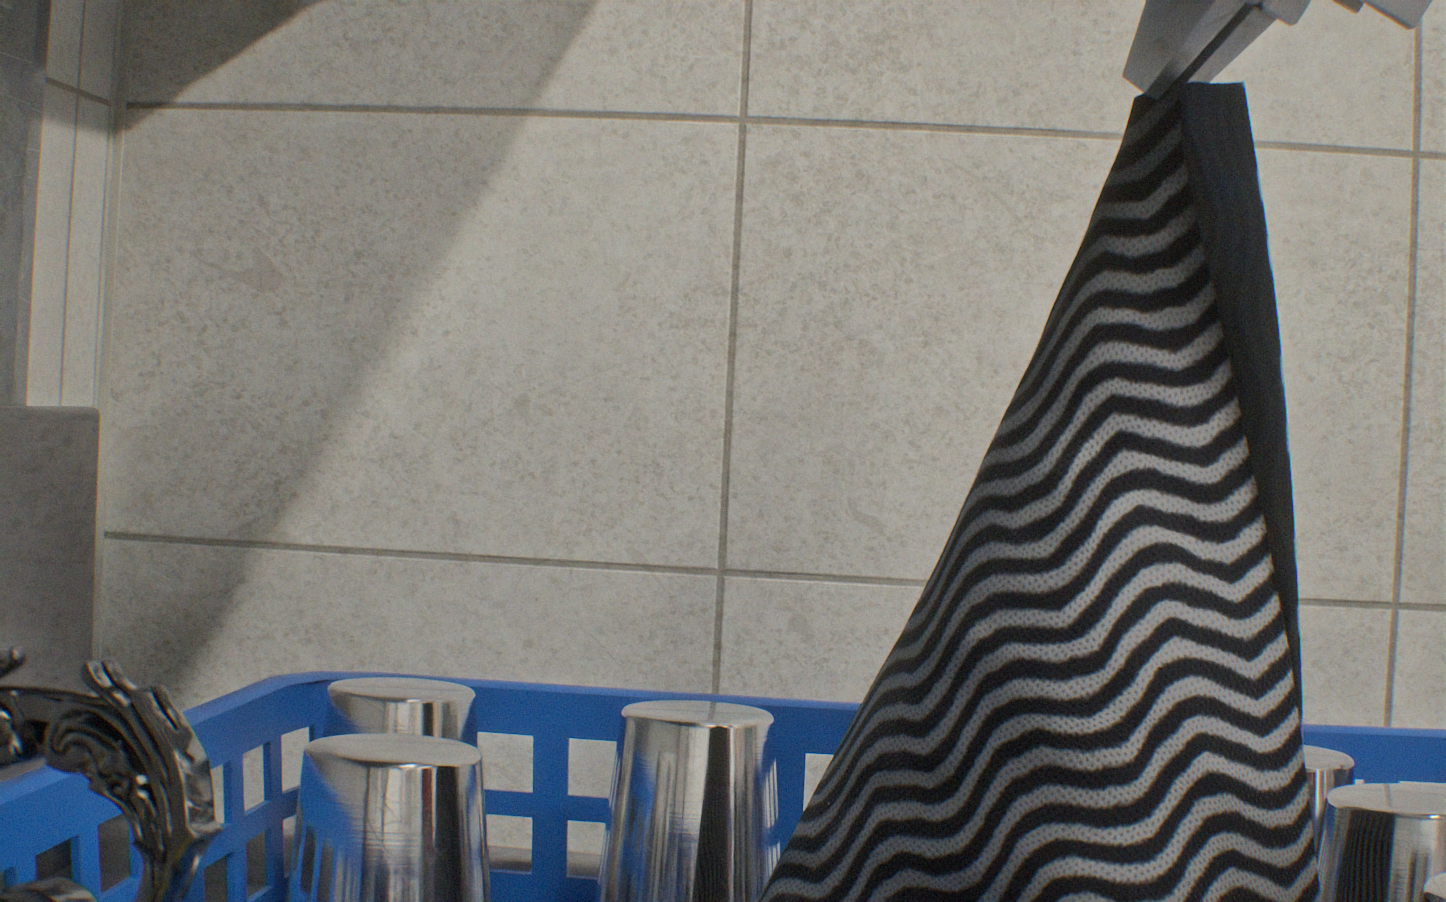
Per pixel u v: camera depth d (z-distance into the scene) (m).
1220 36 0.573
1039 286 0.923
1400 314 0.909
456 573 0.946
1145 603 0.544
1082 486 0.558
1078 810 0.527
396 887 0.606
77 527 0.890
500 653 0.945
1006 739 0.544
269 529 0.953
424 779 0.611
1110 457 0.558
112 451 0.959
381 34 0.946
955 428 0.927
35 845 0.564
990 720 0.549
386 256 0.947
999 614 0.558
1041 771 0.535
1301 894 0.545
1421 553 0.910
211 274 0.954
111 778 0.293
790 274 0.932
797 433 0.933
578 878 0.828
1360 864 0.600
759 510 0.934
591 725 0.830
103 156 0.948
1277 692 0.550
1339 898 0.604
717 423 0.935
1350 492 0.912
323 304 0.950
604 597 0.941
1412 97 0.907
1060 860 0.524
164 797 0.292
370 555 0.949
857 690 0.932
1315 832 0.674
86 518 0.900
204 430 0.955
